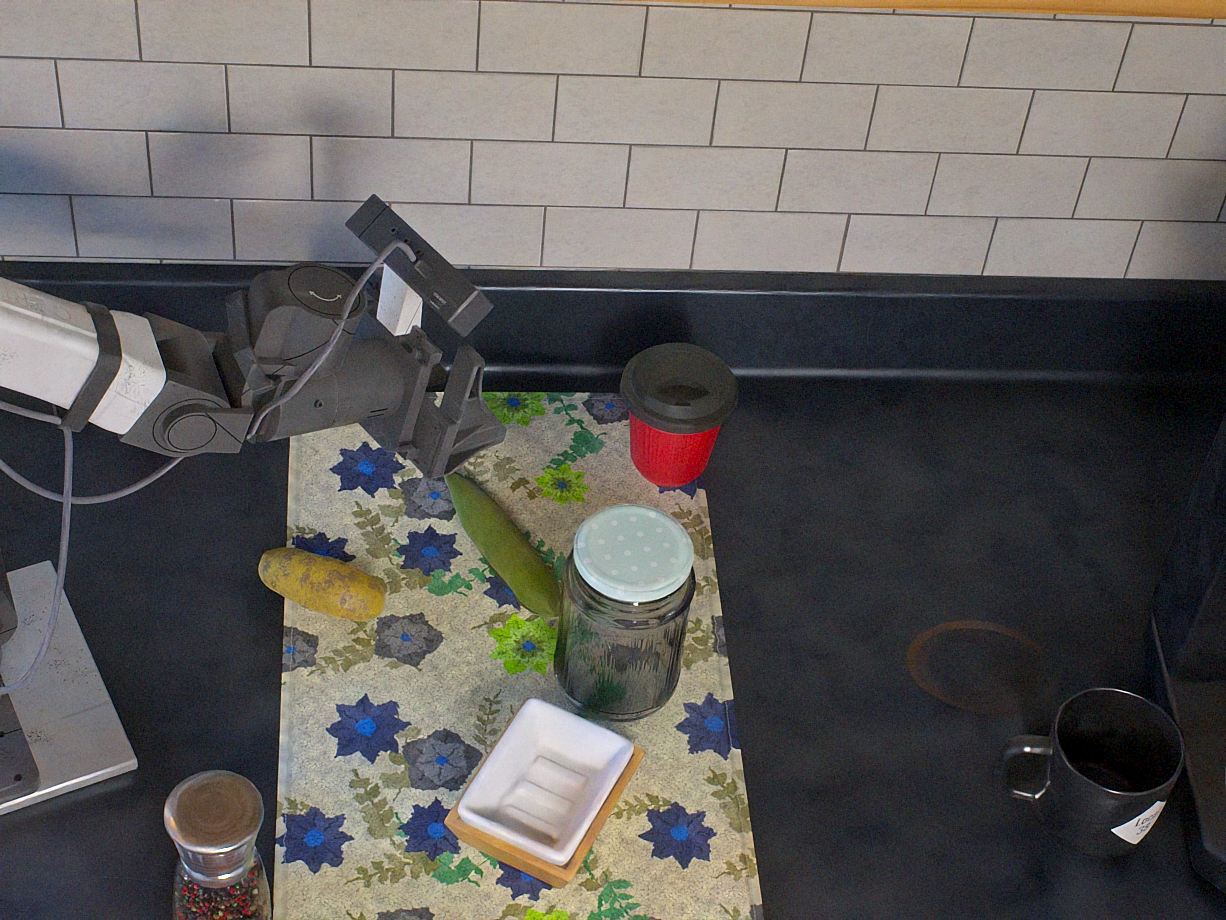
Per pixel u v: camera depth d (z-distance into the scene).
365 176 1.734
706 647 1.681
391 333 1.513
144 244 1.768
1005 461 1.852
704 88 1.695
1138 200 1.814
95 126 1.678
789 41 1.668
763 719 1.644
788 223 1.803
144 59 1.636
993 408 1.894
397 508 1.749
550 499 1.770
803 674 1.677
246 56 1.641
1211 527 1.569
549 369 1.870
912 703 1.667
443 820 1.553
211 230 1.763
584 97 1.693
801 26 1.659
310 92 1.670
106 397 1.379
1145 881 1.576
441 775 1.579
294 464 1.771
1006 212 1.812
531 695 1.635
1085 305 1.865
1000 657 1.705
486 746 1.600
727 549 1.756
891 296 1.841
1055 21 1.674
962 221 1.817
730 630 1.700
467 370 1.494
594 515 1.558
